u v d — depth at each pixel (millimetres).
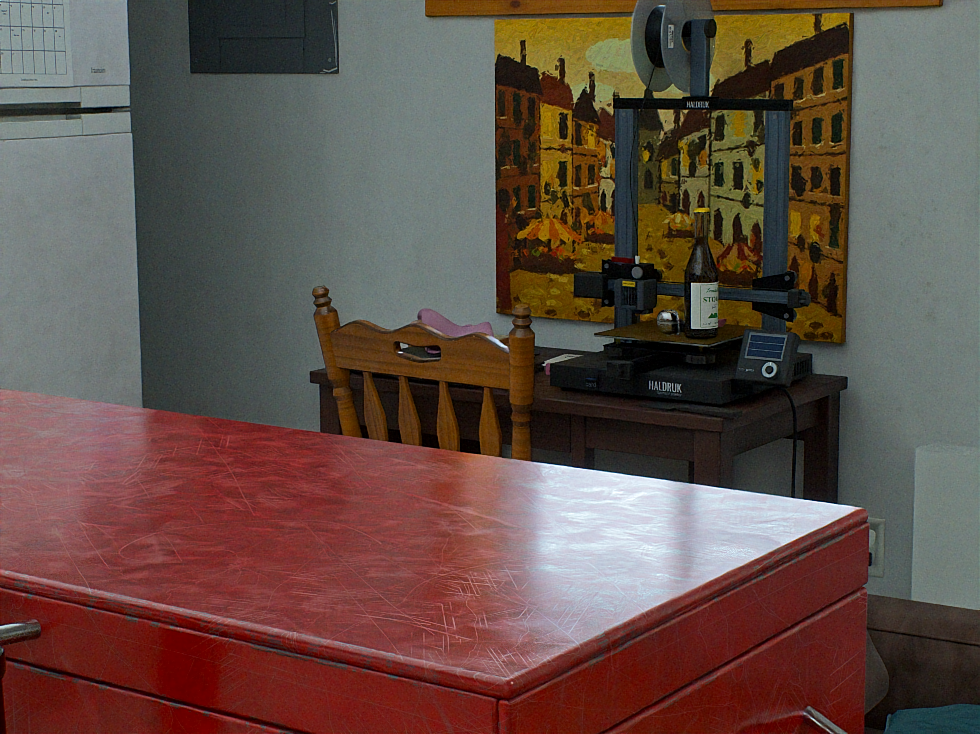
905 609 2763
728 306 3731
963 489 3435
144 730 798
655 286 3526
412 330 3372
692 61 3461
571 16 3865
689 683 806
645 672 768
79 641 813
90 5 3631
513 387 3259
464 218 4087
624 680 754
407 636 740
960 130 3437
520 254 3993
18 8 3473
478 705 695
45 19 3529
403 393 3433
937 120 3459
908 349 3553
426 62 4086
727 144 3682
